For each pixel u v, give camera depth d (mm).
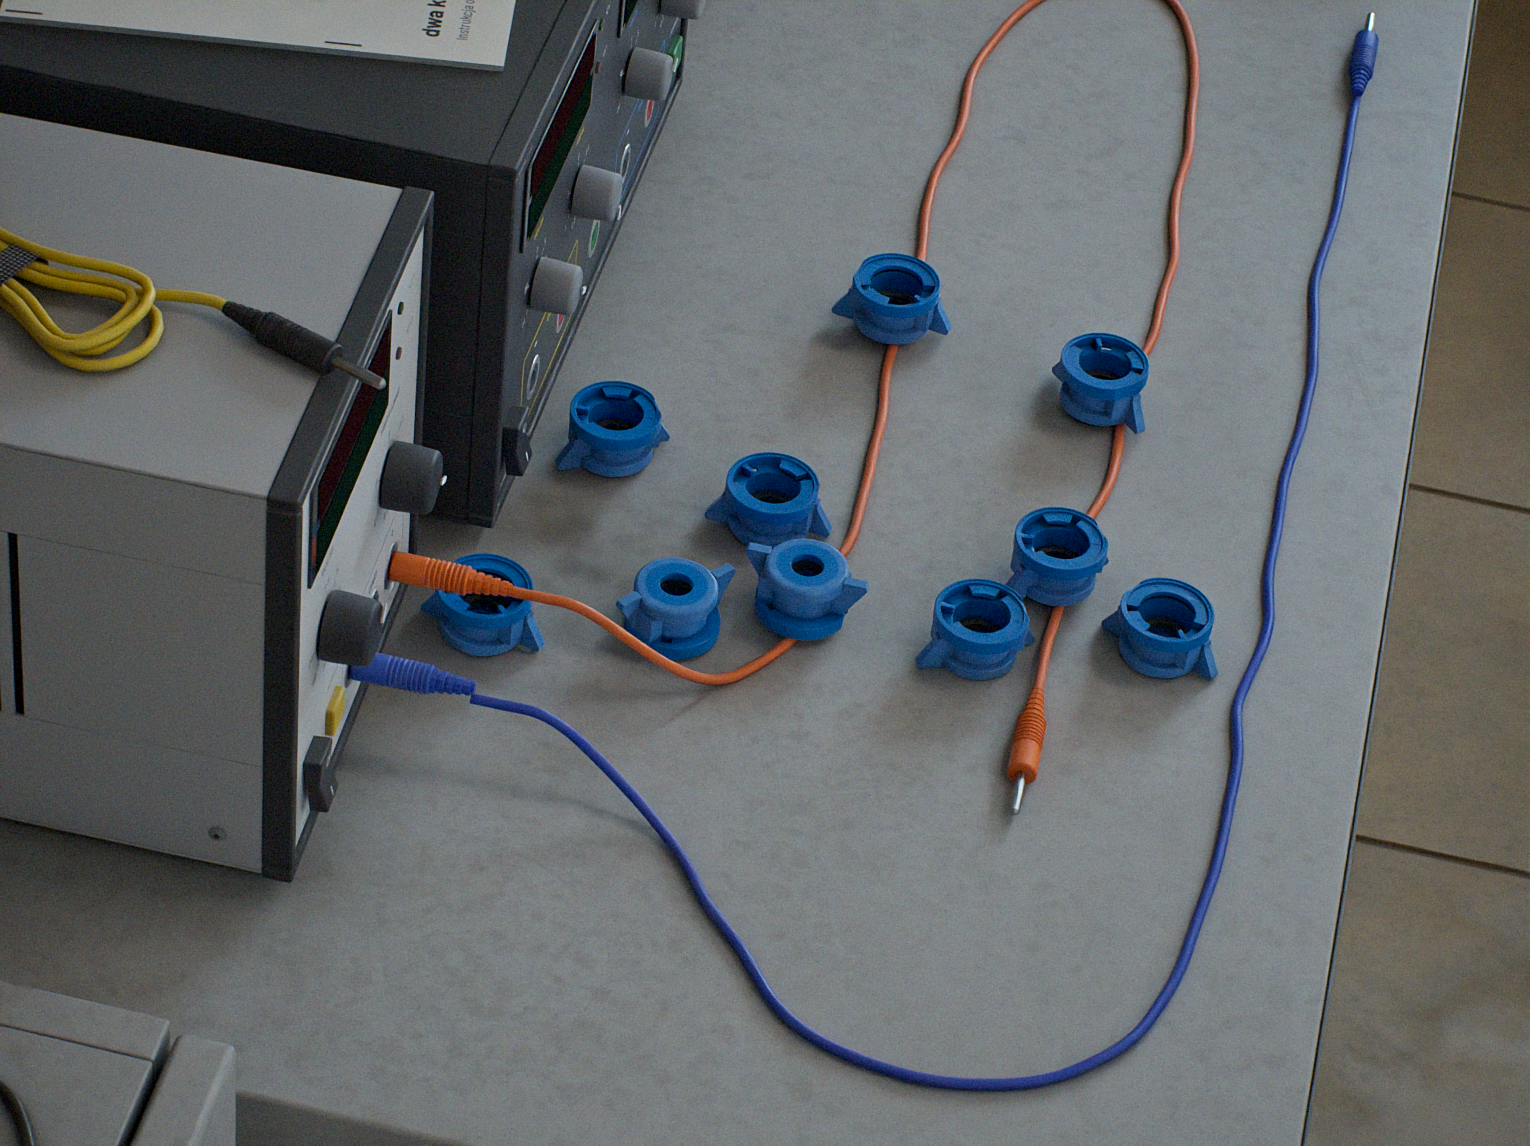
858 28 1660
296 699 1229
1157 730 1377
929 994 1282
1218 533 1453
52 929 1269
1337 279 1567
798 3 1669
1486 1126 2293
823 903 1306
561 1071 1246
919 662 1387
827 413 1482
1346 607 1431
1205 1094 1261
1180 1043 1276
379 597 1346
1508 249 2893
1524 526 2674
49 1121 1124
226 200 1275
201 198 1275
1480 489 2697
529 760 1341
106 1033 1149
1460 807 2477
